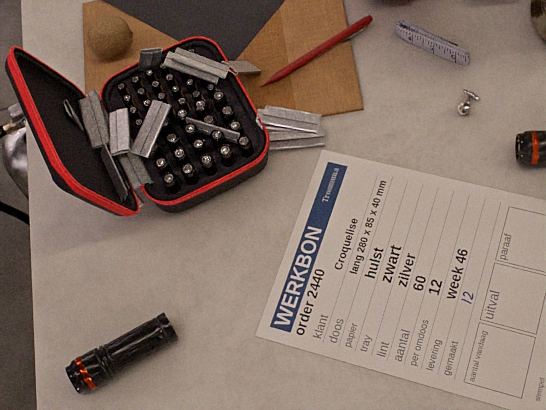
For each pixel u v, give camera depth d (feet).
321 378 2.768
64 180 2.624
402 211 2.978
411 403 2.698
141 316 2.940
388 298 2.851
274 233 3.007
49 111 2.919
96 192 2.724
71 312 2.980
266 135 3.011
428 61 3.226
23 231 6.388
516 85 3.134
